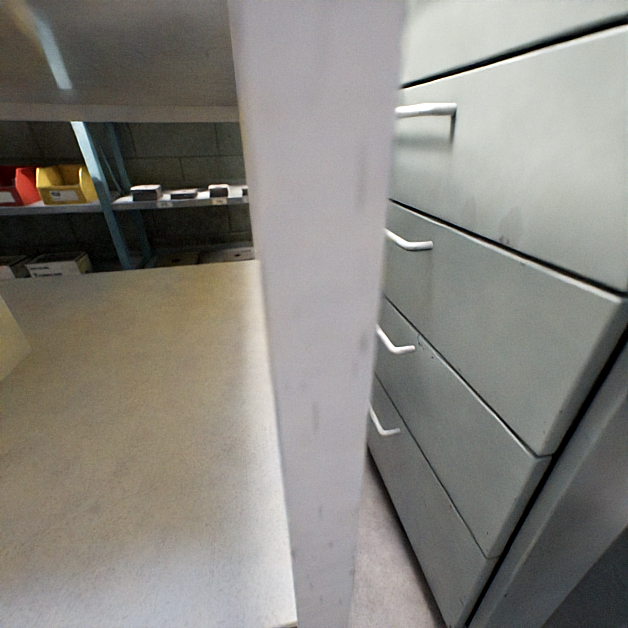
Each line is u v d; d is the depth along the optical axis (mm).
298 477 163
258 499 474
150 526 445
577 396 236
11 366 744
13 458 545
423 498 486
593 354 215
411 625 531
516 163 253
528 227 249
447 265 356
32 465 532
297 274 108
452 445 390
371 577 585
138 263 1688
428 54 344
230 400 651
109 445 561
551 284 236
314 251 105
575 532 317
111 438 574
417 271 421
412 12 365
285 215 98
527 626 450
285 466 157
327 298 115
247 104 83
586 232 208
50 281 1201
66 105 1014
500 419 309
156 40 328
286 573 394
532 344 258
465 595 407
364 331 125
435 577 482
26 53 388
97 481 504
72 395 671
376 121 90
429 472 457
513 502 303
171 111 1067
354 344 128
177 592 382
